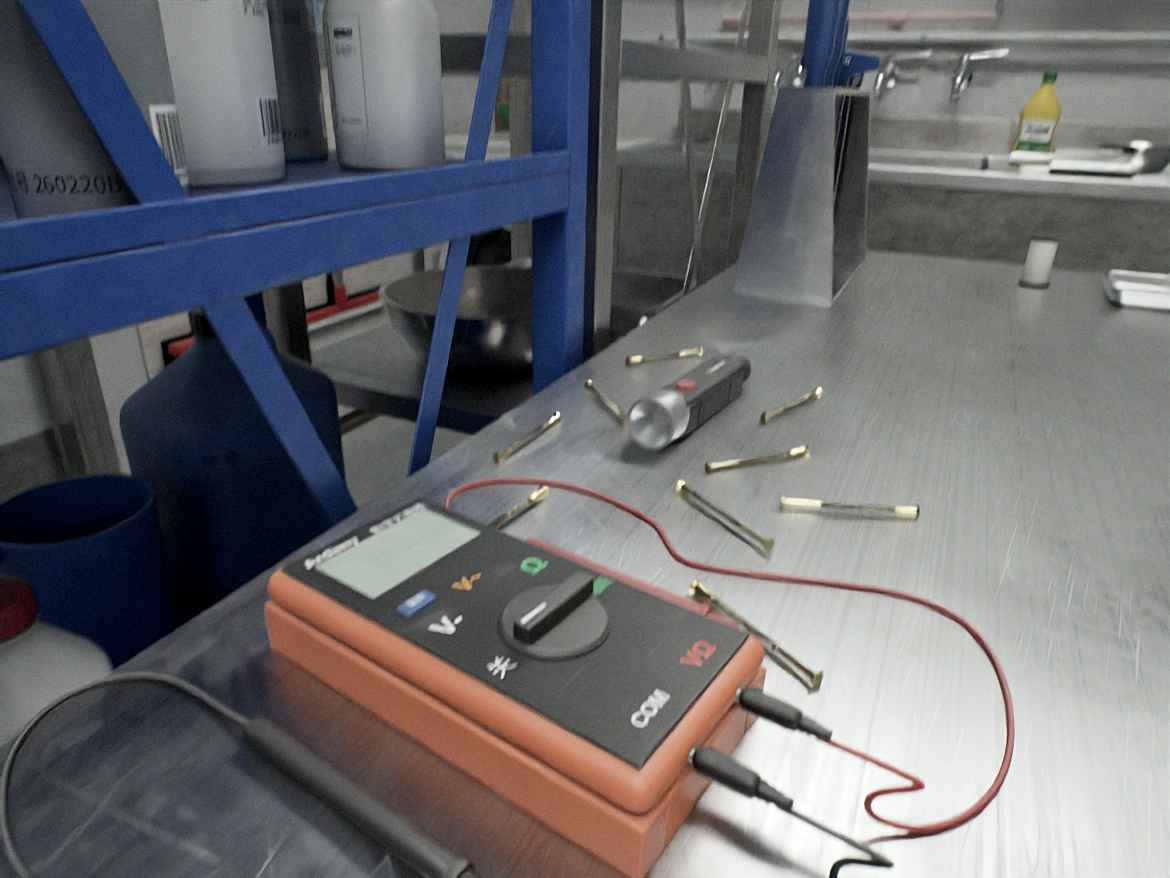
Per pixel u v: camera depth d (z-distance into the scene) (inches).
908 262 42.61
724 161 80.72
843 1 31.84
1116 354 28.13
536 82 23.70
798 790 10.26
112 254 11.67
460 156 95.11
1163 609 14.10
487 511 16.75
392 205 17.13
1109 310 33.96
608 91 25.65
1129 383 25.29
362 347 39.54
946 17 87.41
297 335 35.91
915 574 14.94
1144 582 14.87
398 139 21.91
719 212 83.29
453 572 12.00
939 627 13.47
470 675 9.98
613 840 8.98
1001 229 72.76
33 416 66.35
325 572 11.89
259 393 14.76
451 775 10.35
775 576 14.64
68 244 11.04
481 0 107.30
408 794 10.06
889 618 13.67
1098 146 86.24
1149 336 30.37
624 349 27.31
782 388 24.10
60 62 10.50
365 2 20.60
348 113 21.89
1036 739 11.17
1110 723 11.49
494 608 11.20
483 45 26.47
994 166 78.12
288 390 15.41
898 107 94.92
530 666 10.11
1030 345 28.90
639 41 27.10
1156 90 84.11
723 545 15.73
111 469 70.90
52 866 9.03
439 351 20.01
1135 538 16.36
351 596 11.39
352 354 38.49
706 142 101.64
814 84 31.55
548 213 23.61
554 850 9.37
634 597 11.53
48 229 10.76
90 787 10.04
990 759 10.82
